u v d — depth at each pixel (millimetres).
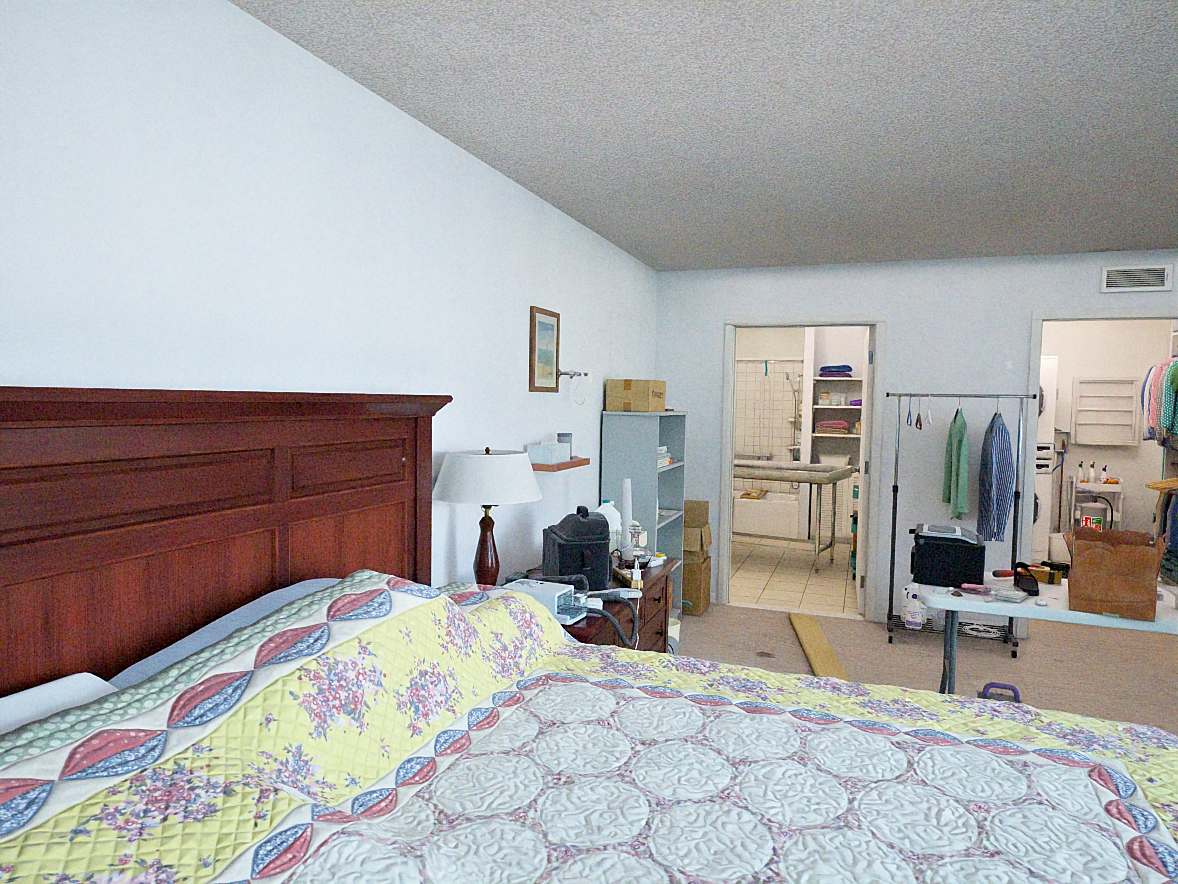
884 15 1843
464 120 2589
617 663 1937
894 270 5007
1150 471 7496
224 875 946
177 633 1578
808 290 5204
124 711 1192
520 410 3450
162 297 1685
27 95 1403
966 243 4422
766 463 7498
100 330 1552
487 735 1516
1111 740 1553
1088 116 2462
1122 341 7529
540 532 3713
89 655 1399
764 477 6632
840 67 2133
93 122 1523
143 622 1502
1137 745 1526
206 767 1124
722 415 5452
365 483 2156
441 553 2843
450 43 2026
